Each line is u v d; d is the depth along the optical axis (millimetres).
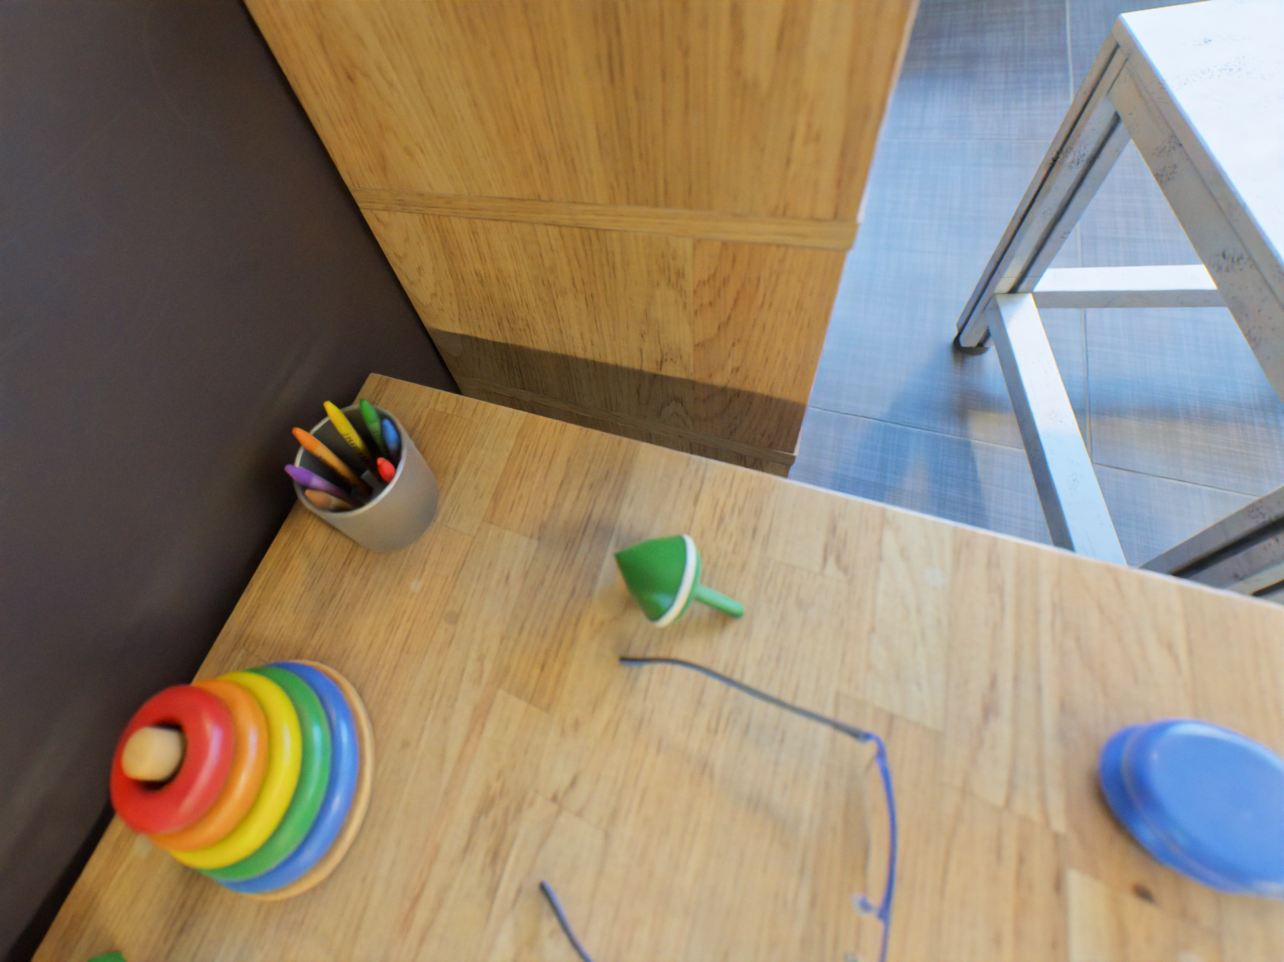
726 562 357
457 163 408
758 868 279
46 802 366
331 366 520
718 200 341
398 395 508
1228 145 434
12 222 296
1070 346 826
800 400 454
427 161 419
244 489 459
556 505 410
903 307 933
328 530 455
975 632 303
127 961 337
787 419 481
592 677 345
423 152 414
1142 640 283
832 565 339
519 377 623
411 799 338
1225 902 234
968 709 288
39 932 378
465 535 418
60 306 322
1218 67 473
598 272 436
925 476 791
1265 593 416
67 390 333
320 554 445
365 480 465
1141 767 238
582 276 448
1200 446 718
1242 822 221
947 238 977
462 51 335
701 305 417
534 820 316
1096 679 280
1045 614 299
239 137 399
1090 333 827
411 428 485
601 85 315
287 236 450
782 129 292
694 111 304
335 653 399
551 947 286
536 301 499
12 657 333
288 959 315
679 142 322
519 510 416
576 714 337
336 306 512
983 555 320
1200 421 732
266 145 419
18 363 309
